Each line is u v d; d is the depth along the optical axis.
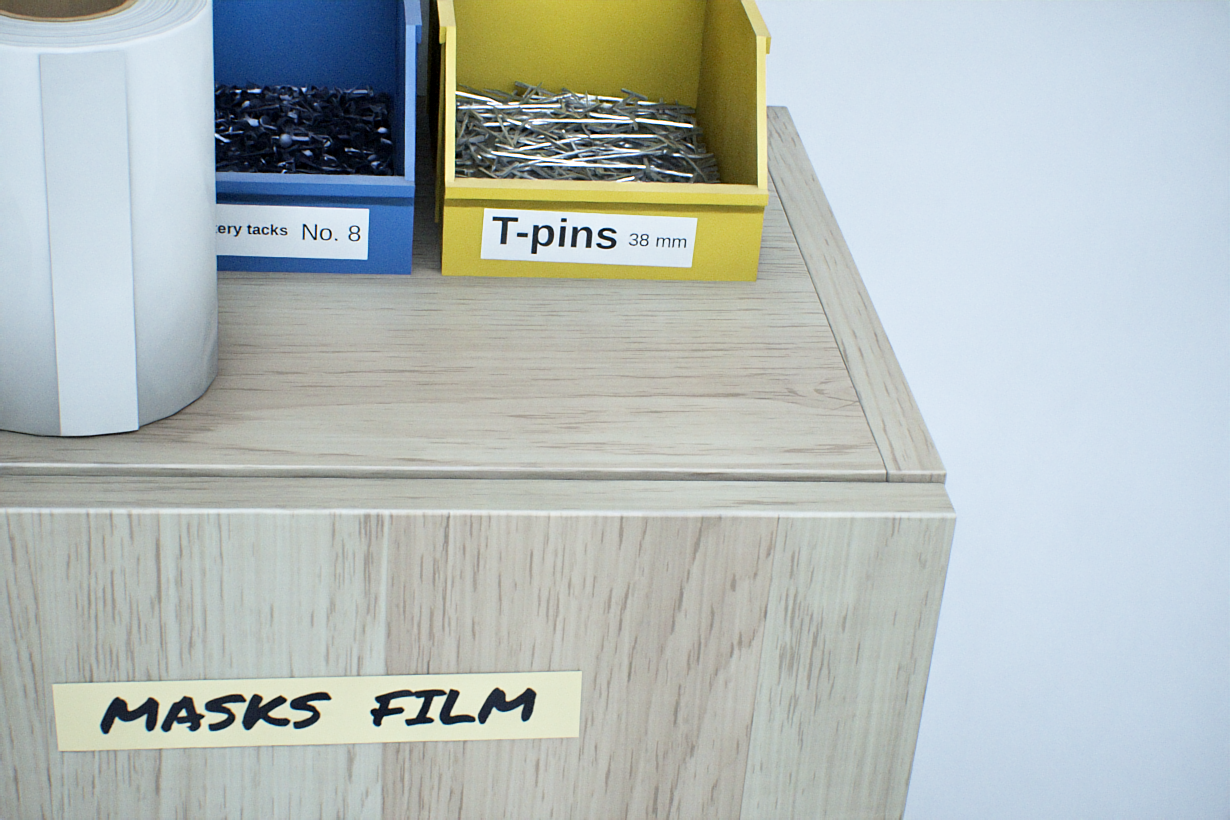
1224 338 0.970
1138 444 0.993
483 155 0.784
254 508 0.615
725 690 0.661
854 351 0.715
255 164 0.771
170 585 0.623
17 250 0.605
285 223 0.725
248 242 0.727
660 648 0.651
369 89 0.845
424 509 0.620
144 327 0.628
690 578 0.640
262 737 0.652
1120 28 0.892
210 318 0.655
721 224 0.741
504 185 0.724
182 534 0.615
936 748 1.069
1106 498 1.006
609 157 0.790
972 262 0.938
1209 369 0.977
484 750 0.663
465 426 0.657
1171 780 1.094
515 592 0.636
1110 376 0.973
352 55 0.838
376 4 0.829
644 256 0.744
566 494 0.632
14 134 0.588
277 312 0.709
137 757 0.652
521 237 0.736
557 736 0.663
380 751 0.660
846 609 0.651
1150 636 1.048
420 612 0.636
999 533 1.009
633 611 0.644
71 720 0.642
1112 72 0.901
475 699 0.653
